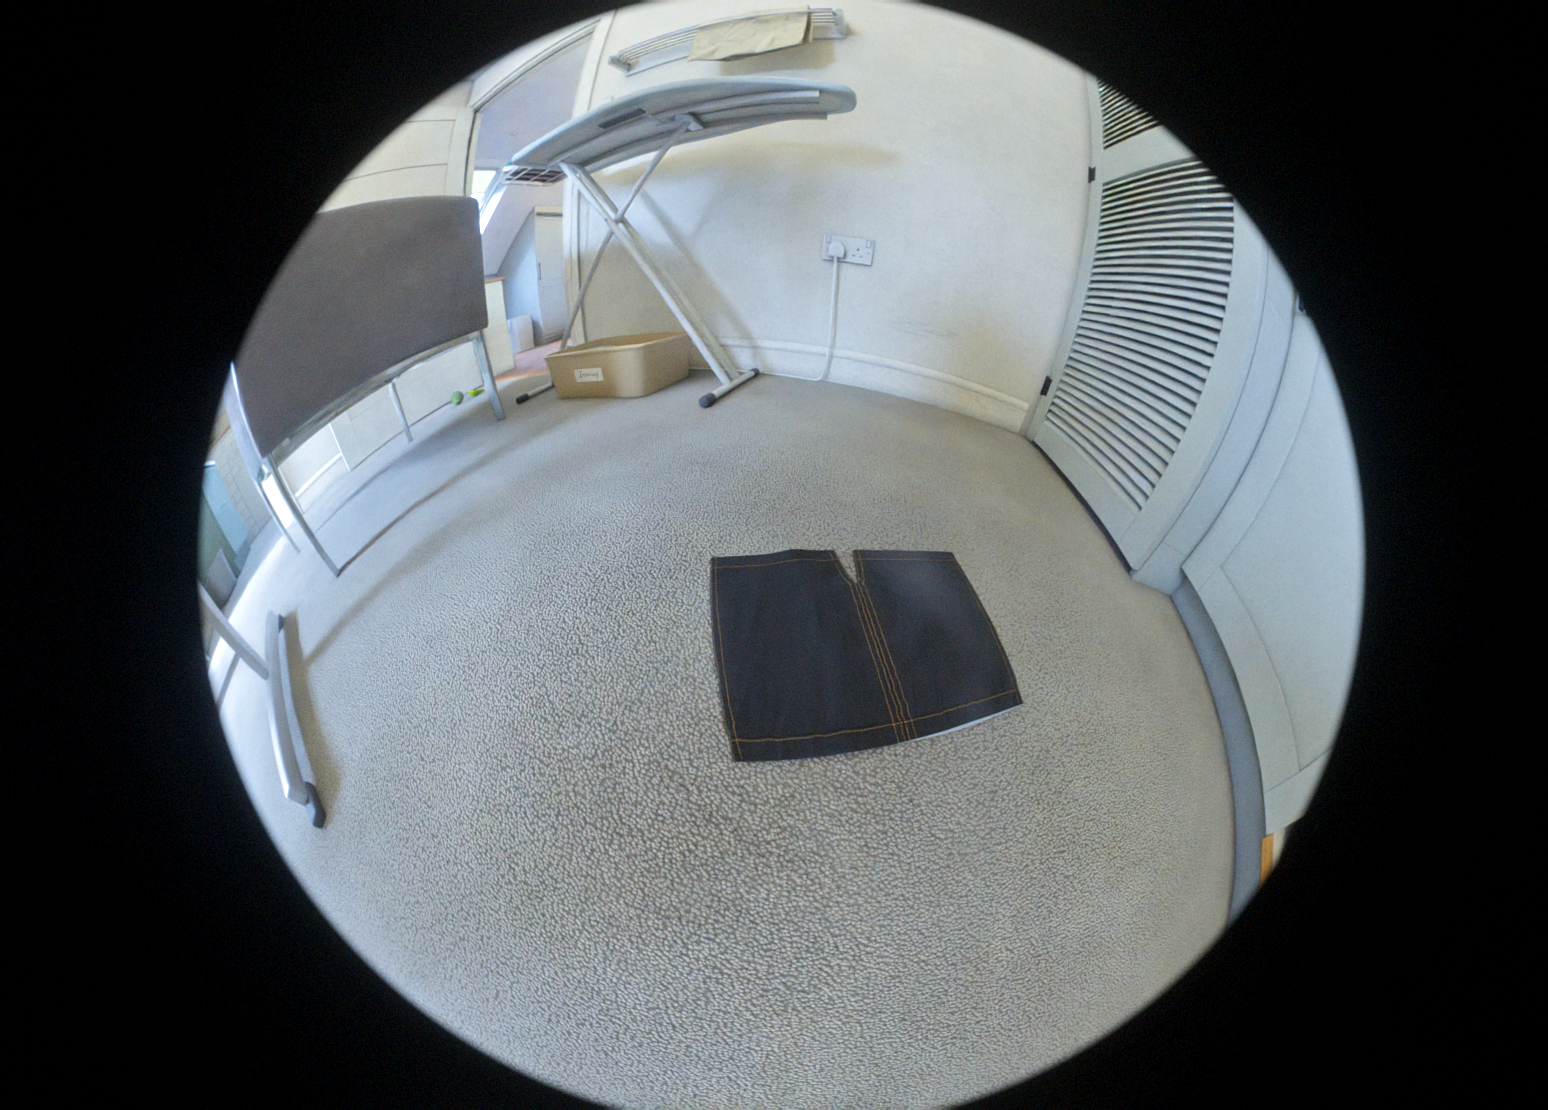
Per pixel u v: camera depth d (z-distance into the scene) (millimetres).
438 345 364
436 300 280
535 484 427
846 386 919
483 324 462
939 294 662
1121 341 340
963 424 798
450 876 71
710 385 824
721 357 773
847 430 629
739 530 374
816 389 852
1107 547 439
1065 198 256
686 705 225
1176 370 213
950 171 354
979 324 684
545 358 663
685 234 663
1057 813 151
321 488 411
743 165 463
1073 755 186
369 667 159
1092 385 489
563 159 268
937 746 209
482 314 441
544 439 555
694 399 722
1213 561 223
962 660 261
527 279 2121
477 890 75
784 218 596
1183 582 320
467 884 74
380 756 106
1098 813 138
